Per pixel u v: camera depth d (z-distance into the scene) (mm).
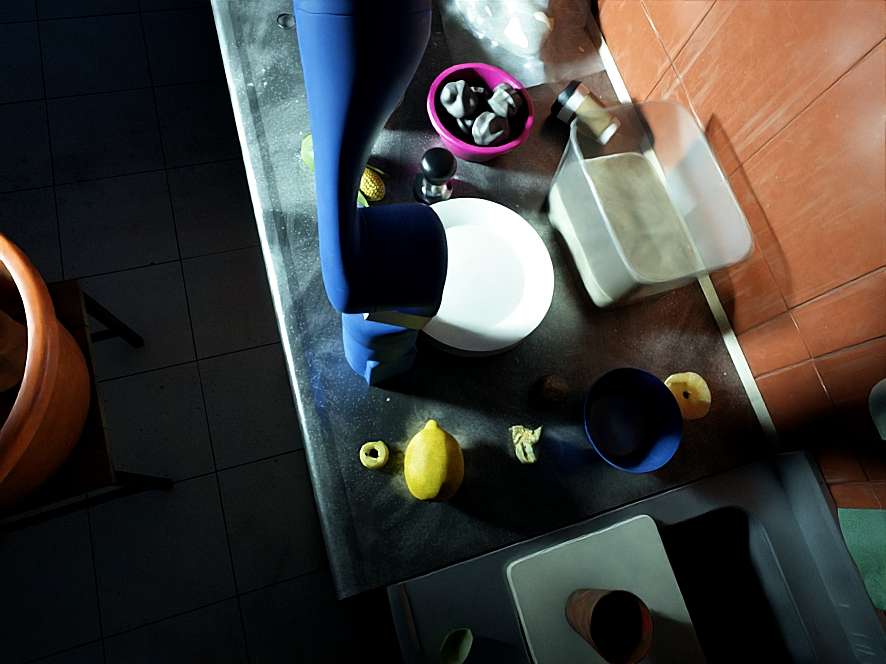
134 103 1803
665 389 740
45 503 1046
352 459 702
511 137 866
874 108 574
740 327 825
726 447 791
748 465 788
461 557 686
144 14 1917
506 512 713
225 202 1747
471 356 748
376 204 809
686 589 955
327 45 343
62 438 995
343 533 671
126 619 1358
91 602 1357
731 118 755
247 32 880
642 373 743
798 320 722
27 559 1363
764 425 808
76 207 1663
